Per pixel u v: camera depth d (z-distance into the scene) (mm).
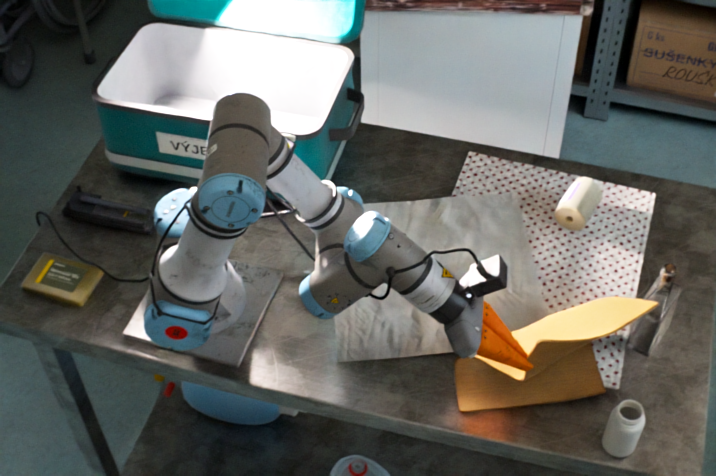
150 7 1750
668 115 3070
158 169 1670
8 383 2361
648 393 1409
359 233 1210
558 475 1975
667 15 2814
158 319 1262
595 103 3008
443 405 1397
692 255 1594
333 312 1276
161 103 1845
